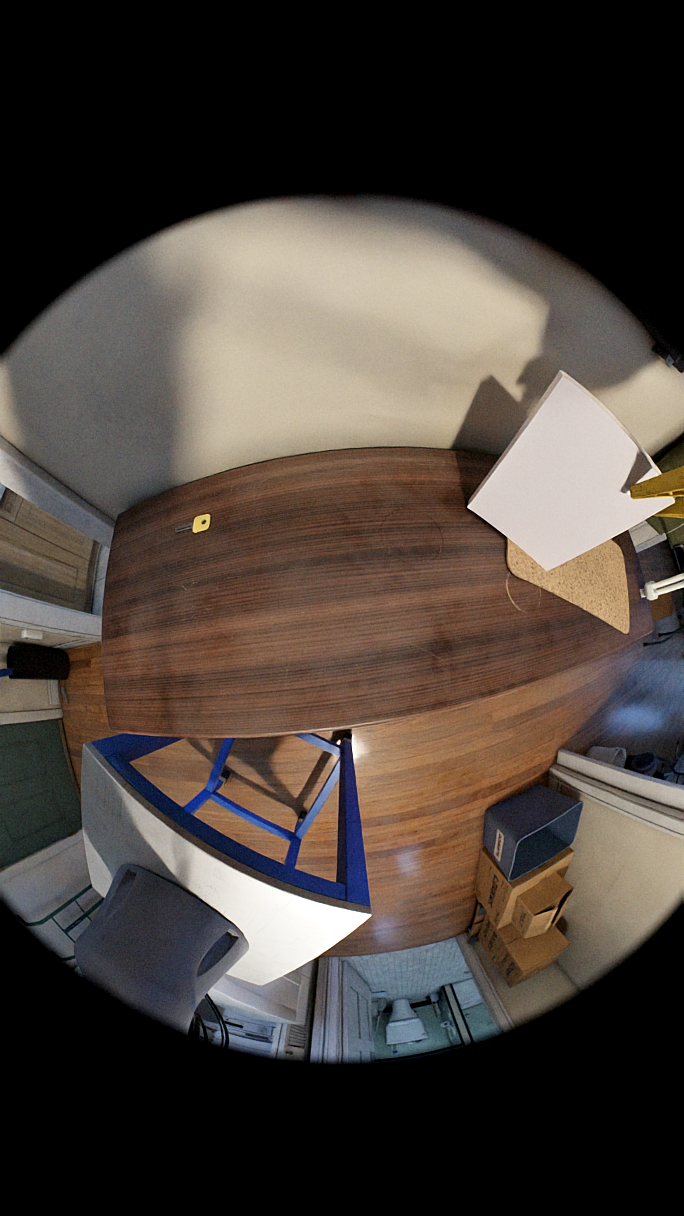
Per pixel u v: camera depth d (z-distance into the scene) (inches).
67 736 36.38
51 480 5.08
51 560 26.76
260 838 35.06
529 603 9.17
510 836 25.38
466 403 7.63
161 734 8.37
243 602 9.15
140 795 7.45
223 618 9.06
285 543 9.48
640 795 12.74
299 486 9.89
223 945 4.35
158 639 8.93
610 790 19.09
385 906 31.85
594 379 3.25
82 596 36.83
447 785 36.78
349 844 11.75
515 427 8.51
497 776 36.74
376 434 10.01
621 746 35.89
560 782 31.81
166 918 3.88
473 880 32.42
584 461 4.00
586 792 24.20
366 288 2.57
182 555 9.46
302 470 10.04
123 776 7.75
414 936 28.97
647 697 37.55
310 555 9.40
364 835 35.41
